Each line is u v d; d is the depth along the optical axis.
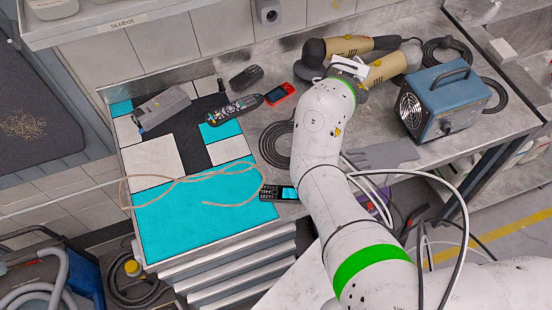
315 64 1.238
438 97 1.051
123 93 1.246
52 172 1.417
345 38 1.238
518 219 2.031
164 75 1.246
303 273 1.111
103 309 1.641
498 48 1.311
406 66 1.195
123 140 1.192
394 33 1.393
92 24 0.773
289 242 1.270
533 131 1.219
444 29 1.398
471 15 1.422
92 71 1.155
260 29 1.254
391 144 1.154
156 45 1.162
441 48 1.352
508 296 0.432
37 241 1.783
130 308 1.603
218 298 1.531
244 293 1.565
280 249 1.259
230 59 1.292
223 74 1.315
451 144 1.161
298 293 1.085
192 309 1.847
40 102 1.119
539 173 2.007
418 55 1.179
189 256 1.036
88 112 1.250
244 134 1.194
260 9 1.131
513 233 1.994
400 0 1.373
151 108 1.198
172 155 1.161
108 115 1.242
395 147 1.149
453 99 1.047
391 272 0.464
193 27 1.159
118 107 1.254
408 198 2.102
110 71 1.178
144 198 1.095
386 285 0.450
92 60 1.125
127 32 1.093
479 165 1.485
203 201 1.077
